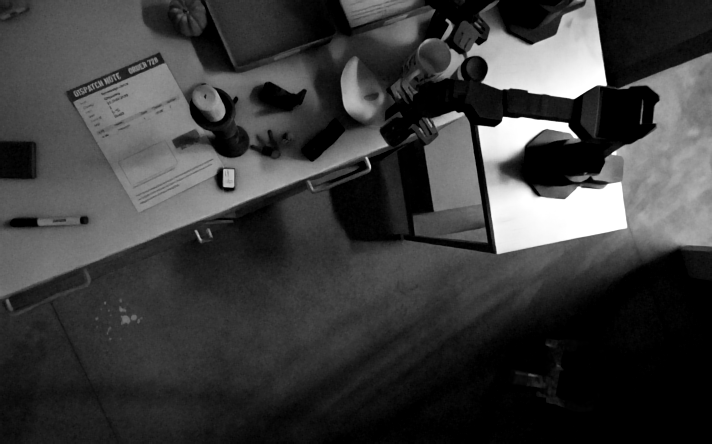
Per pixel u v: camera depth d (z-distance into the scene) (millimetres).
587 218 1030
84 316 1533
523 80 993
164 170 748
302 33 806
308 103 810
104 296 1549
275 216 1693
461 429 1868
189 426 1611
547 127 1007
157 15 750
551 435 1972
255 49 785
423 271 1835
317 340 1726
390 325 1798
